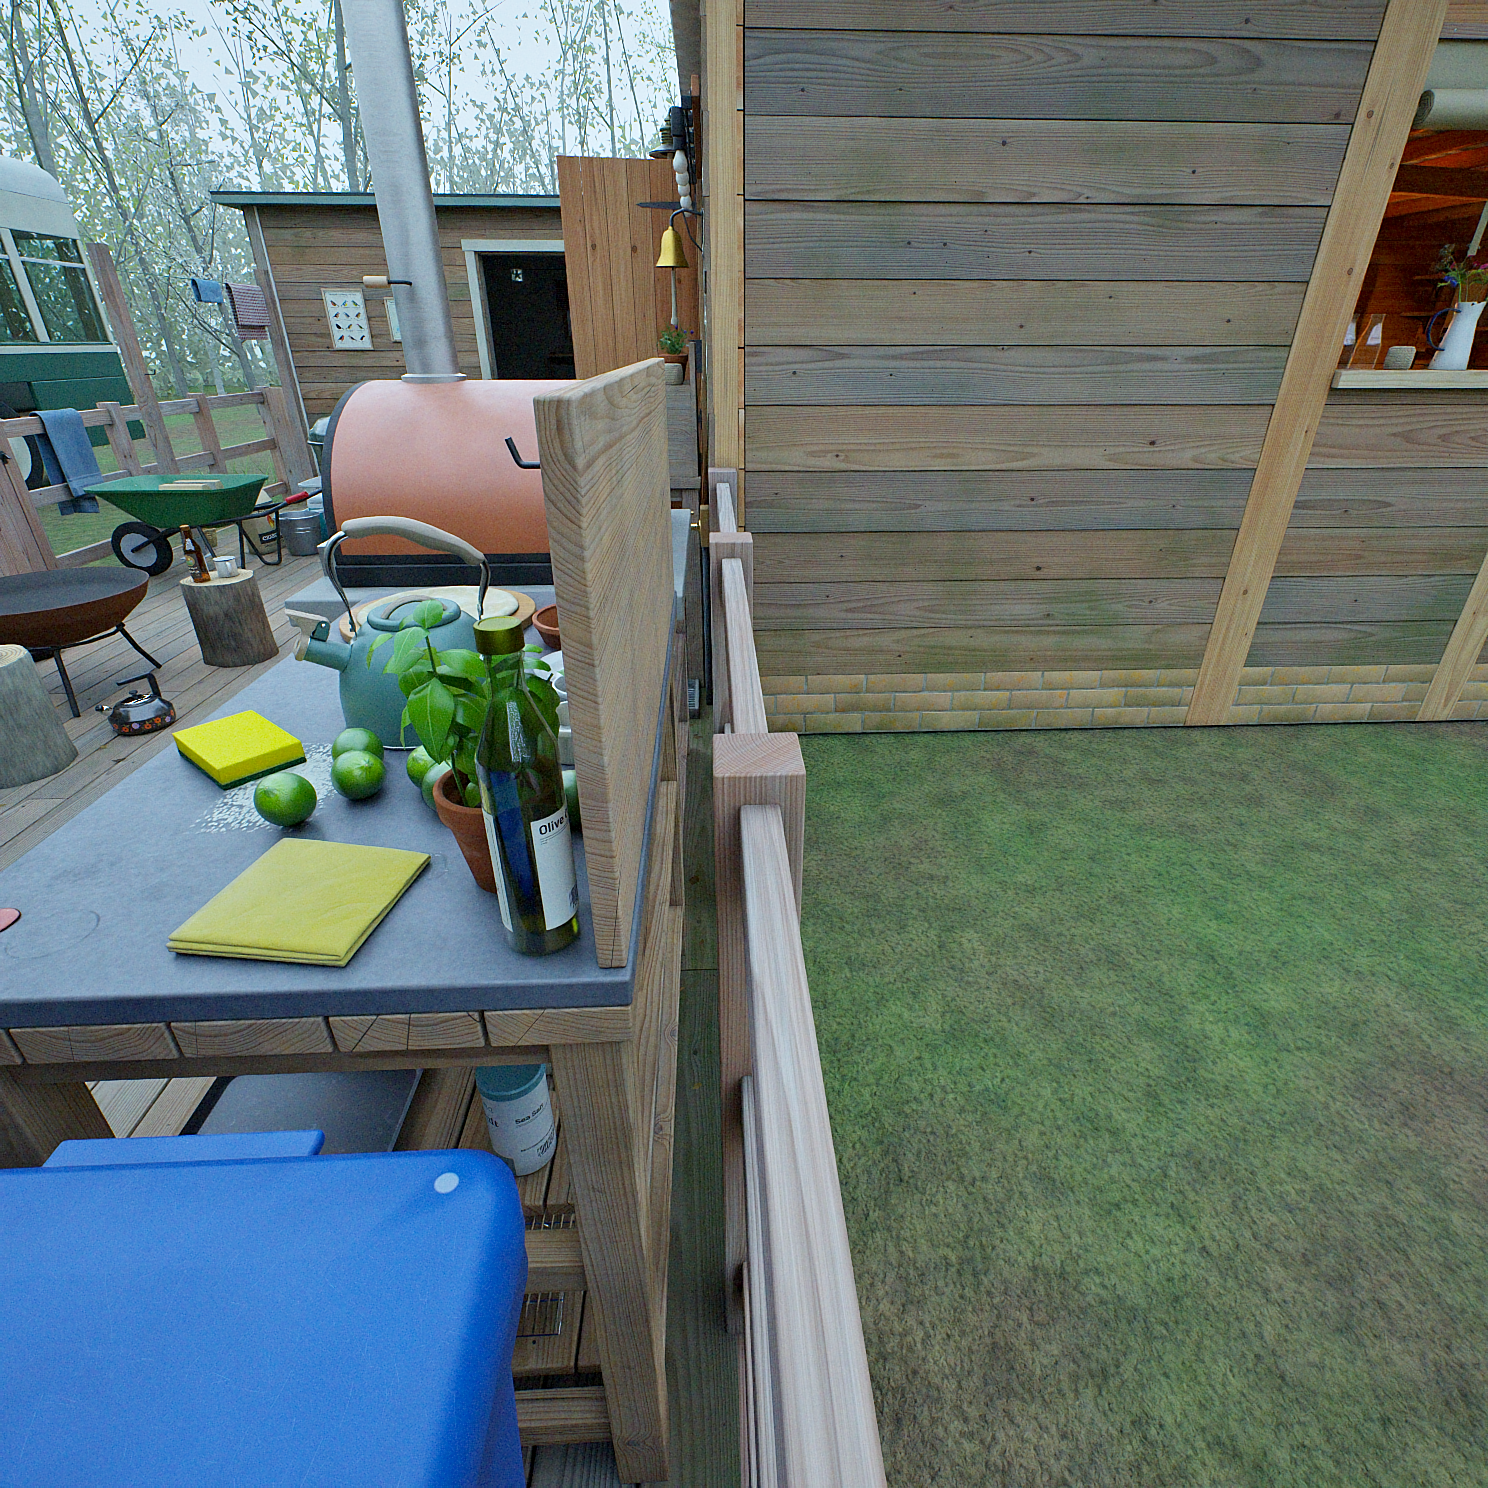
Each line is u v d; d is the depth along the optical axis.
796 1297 0.372
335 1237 0.456
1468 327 2.565
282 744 0.914
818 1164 0.432
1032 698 3.008
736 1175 1.026
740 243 2.281
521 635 0.541
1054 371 2.483
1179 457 2.624
